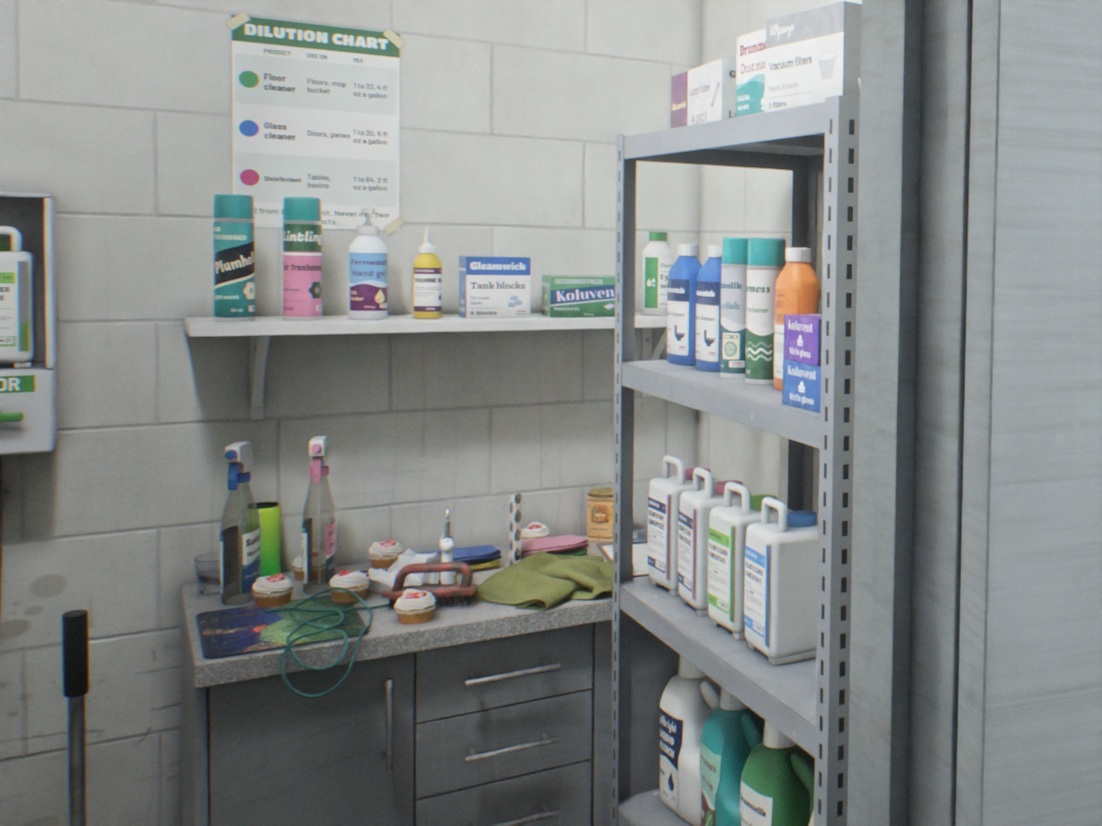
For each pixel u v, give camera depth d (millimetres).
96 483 2318
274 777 2076
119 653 2353
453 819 2255
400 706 2191
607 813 2432
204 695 2009
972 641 724
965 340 743
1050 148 709
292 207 2352
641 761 2470
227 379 2439
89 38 2280
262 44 2445
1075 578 731
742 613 2006
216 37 2400
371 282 2432
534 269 2790
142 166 2338
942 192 757
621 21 2883
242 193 2437
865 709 840
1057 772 732
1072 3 711
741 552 2000
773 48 1796
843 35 1652
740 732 2130
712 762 2132
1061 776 733
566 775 2379
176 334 2384
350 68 2542
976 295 721
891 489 782
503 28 2724
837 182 1588
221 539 2274
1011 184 700
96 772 2340
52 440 2161
